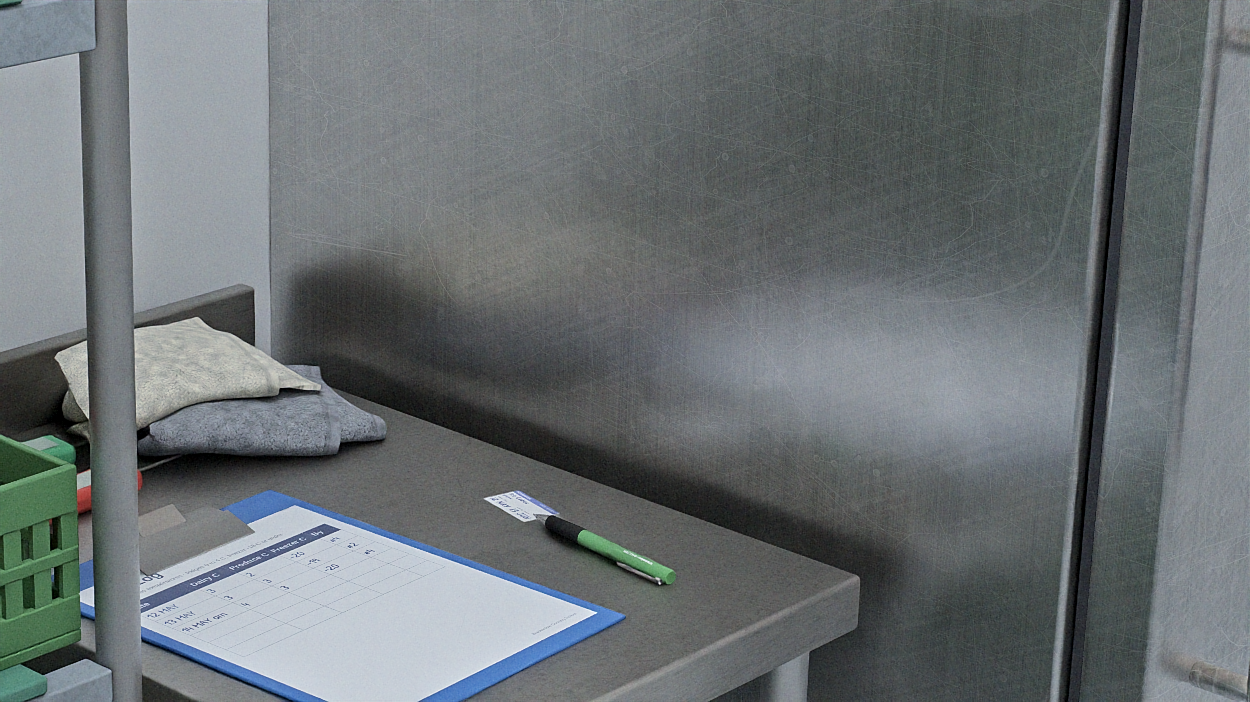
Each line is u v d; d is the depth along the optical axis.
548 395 2.241
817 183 2.026
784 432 2.097
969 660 2.035
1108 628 1.953
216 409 2.180
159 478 2.161
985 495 1.994
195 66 2.308
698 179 2.095
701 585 2.015
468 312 2.277
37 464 1.740
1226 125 1.835
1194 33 1.809
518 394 2.262
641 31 2.098
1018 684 2.012
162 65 2.282
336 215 2.349
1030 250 1.924
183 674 1.861
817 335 2.057
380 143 2.298
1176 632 1.948
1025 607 1.993
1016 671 2.010
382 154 2.299
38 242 2.232
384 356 2.350
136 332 2.225
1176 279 1.857
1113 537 1.933
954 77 1.932
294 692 1.836
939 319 1.985
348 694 1.835
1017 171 1.917
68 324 2.273
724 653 1.937
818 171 2.023
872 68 1.974
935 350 1.993
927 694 2.066
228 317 2.371
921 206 1.973
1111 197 1.891
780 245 2.060
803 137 2.025
